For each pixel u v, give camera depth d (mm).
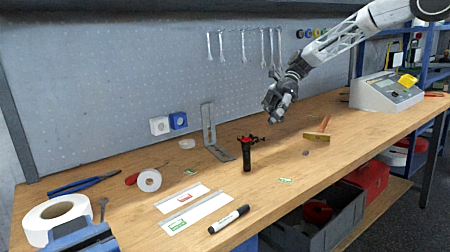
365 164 1832
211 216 693
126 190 857
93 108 1039
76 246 442
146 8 989
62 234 511
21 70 879
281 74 1725
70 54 988
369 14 743
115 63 1053
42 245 627
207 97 1359
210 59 1321
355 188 1592
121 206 771
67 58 951
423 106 1489
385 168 1869
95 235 458
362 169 1842
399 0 672
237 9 1253
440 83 3258
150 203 774
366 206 1724
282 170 902
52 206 713
